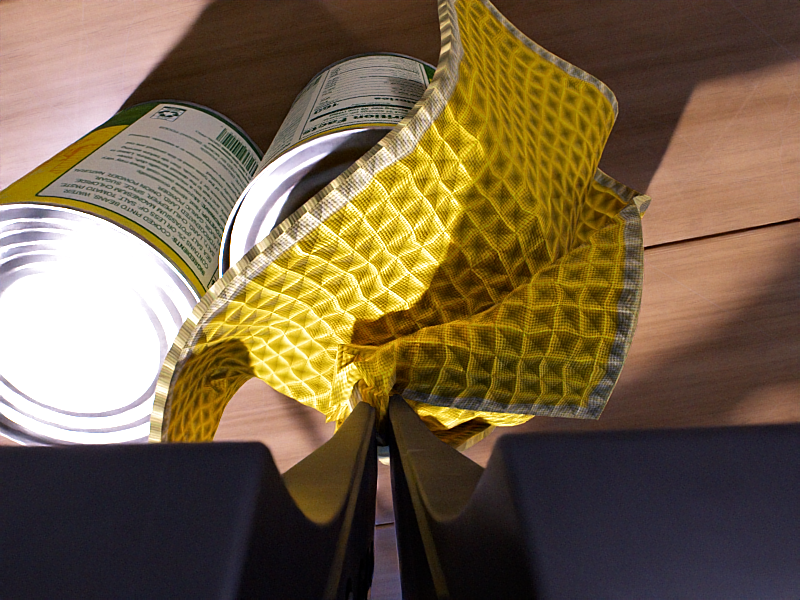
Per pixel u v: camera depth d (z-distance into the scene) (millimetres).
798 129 231
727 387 295
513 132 136
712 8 209
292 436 302
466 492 76
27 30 205
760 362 288
